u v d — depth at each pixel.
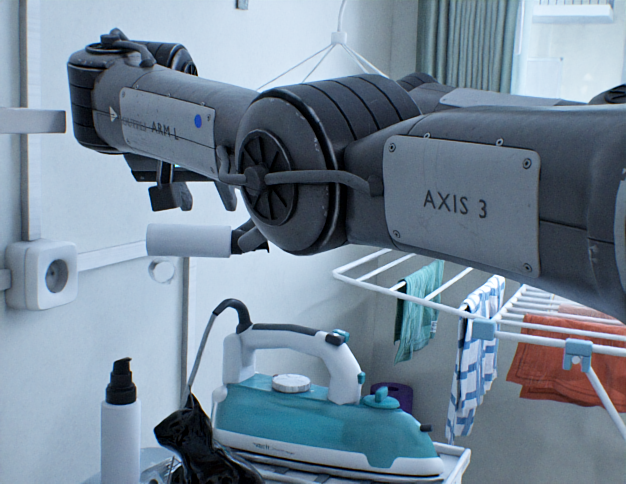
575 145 0.311
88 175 1.062
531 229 0.330
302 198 0.431
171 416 0.712
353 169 0.413
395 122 0.446
